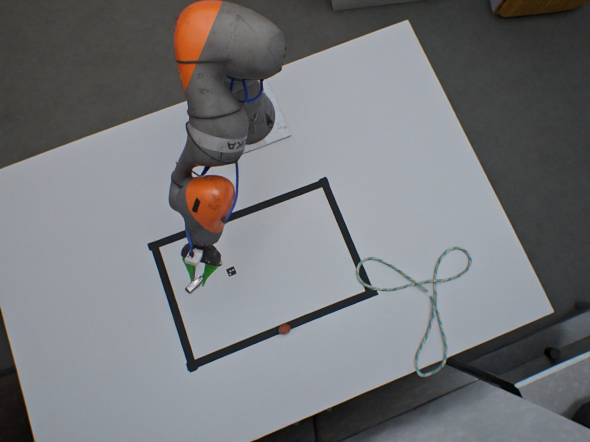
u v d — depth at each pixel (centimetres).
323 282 145.4
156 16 257.4
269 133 154.5
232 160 90.8
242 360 140.7
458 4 258.3
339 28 255.5
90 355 141.3
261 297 144.5
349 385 139.2
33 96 248.0
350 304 144.0
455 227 148.8
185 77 79.9
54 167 153.4
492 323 142.8
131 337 142.3
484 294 144.5
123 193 151.5
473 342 141.6
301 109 157.3
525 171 238.6
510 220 233.4
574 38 253.7
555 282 227.1
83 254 147.5
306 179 152.3
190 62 77.4
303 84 159.1
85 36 255.1
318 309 143.7
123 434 136.7
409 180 152.1
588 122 243.9
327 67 160.4
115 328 142.8
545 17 256.4
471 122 244.1
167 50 253.1
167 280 145.7
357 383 139.3
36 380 139.8
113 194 151.4
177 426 137.1
